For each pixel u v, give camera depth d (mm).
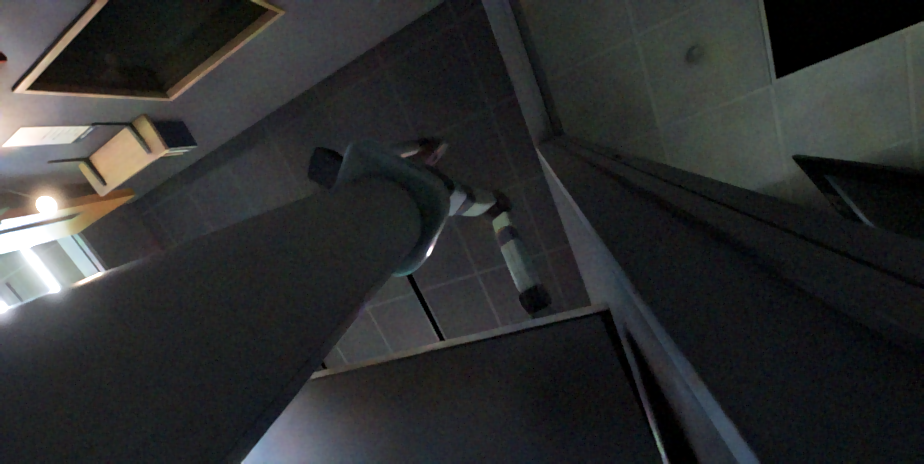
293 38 1704
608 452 359
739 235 265
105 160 1928
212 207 3085
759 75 1854
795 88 1839
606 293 722
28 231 2223
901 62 1707
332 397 701
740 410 160
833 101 1822
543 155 1298
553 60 2053
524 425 436
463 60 2167
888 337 160
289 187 2816
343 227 354
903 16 1642
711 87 1922
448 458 439
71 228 2609
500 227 1076
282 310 240
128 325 169
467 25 2091
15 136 1449
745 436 149
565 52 2024
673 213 378
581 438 386
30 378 134
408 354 720
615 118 2088
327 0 1521
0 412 123
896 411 135
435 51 2186
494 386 525
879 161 1868
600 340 519
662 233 347
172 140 1909
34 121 1416
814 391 154
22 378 133
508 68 1650
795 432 143
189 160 2834
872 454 126
